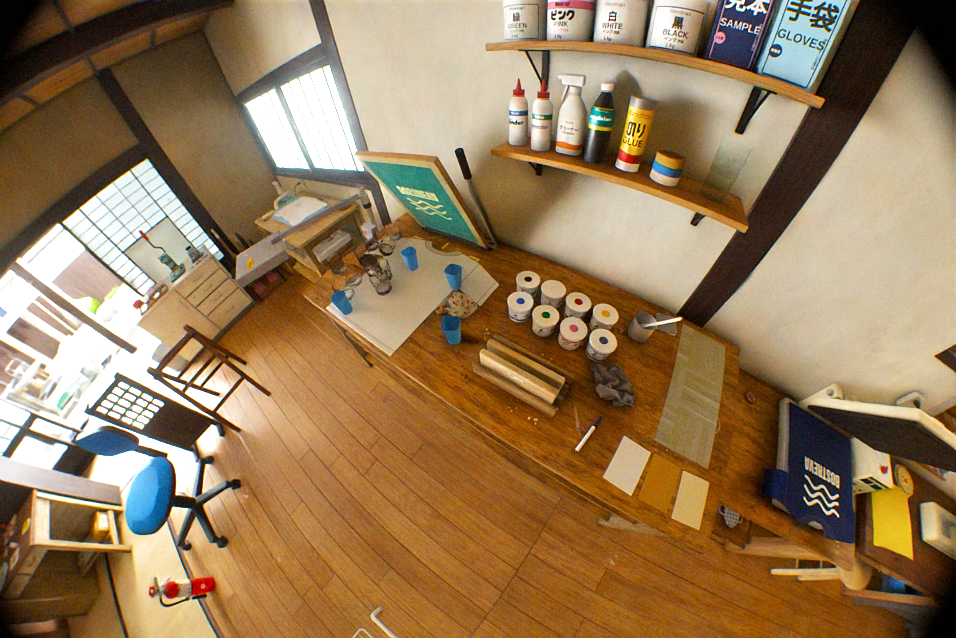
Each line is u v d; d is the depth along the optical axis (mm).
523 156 691
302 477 1432
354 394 1748
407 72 820
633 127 508
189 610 885
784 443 590
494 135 869
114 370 2166
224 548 1148
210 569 1059
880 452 409
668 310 953
